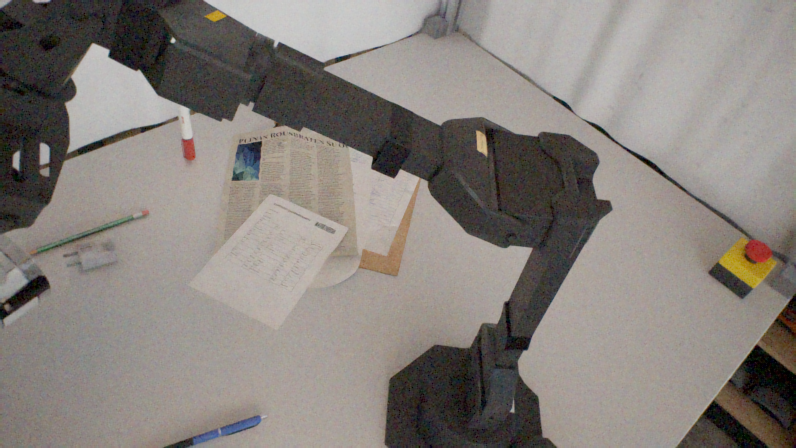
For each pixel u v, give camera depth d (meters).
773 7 0.906
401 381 0.780
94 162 0.963
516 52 1.323
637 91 1.138
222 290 0.840
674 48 1.046
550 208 0.412
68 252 0.843
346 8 1.188
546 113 1.246
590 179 0.461
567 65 1.236
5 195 0.339
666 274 0.993
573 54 1.214
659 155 1.173
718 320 0.944
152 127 1.151
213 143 1.034
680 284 0.983
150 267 0.847
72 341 0.756
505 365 0.612
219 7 0.980
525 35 1.285
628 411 0.812
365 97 0.403
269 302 0.839
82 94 0.923
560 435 0.774
